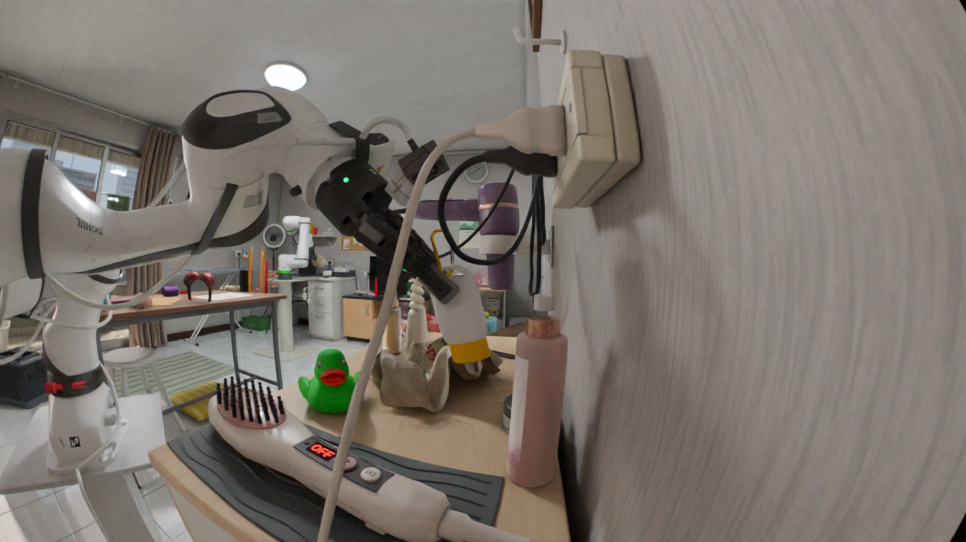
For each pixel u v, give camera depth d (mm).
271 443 164
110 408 253
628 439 122
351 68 1675
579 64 127
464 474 198
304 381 296
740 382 54
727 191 64
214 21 936
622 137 124
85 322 233
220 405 189
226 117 181
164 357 1676
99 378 248
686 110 80
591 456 178
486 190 532
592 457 176
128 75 998
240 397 192
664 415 92
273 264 3508
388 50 1526
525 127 162
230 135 187
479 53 1583
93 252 128
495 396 360
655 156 110
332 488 105
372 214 224
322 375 283
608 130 125
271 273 2947
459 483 188
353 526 132
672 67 82
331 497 103
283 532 113
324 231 3646
